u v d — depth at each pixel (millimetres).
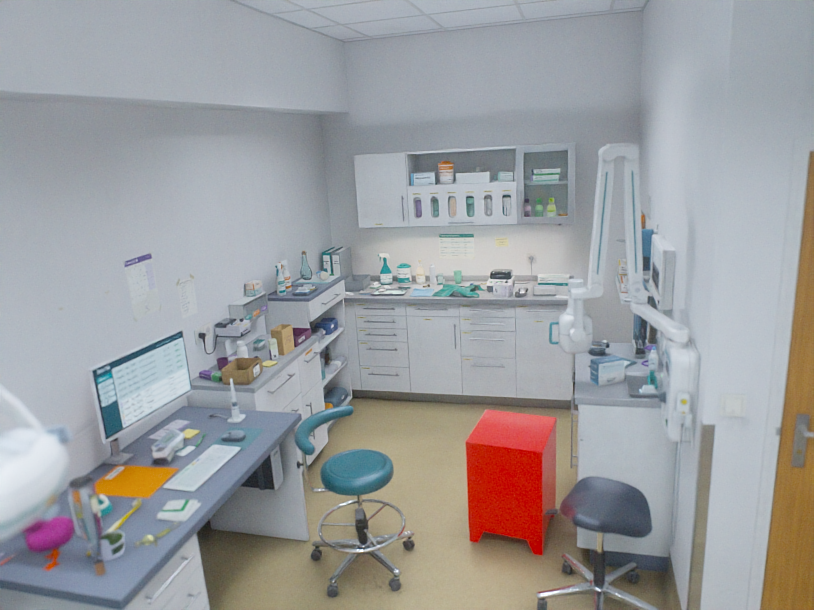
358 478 2926
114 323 2920
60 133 2596
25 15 2115
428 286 5142
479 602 2885
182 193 3417
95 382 2438
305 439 2894
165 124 3266
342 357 4976
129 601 1991
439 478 3962
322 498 3819
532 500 3113
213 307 3726
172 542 2232
